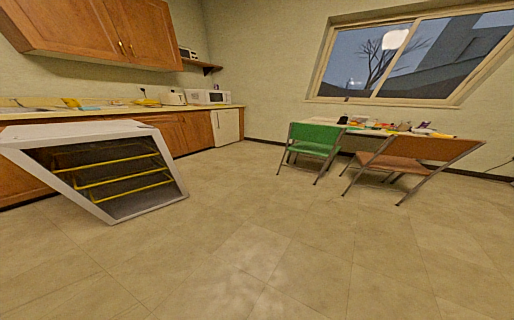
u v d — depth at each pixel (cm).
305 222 104.1
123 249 82.3
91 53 114.1
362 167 113.9
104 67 144.3
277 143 266.4
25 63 112.3
